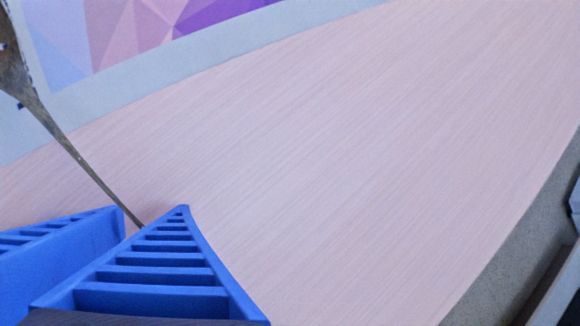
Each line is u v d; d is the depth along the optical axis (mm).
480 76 248
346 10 212
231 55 187
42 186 153
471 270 237
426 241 224
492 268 1227
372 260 210
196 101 180
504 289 1249
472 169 240
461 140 238
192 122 179
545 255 1343
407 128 223
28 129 152
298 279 195
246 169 188
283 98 196
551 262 1356
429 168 227
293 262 194
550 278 1299
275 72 195
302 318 194
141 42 172
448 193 232
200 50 182
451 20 241
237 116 187
